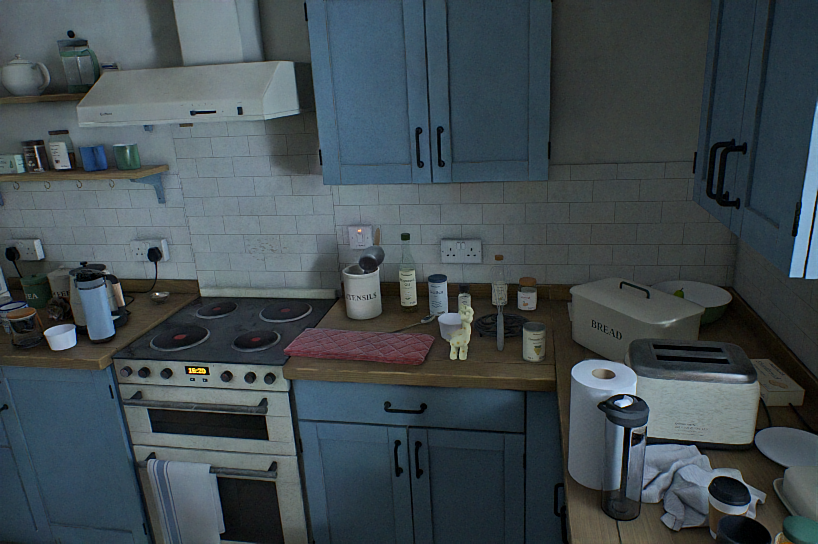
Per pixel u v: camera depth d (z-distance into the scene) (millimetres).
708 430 1272
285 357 1860
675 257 2063
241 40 1933
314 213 2264
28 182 2460
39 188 2459
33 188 2464
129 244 2464
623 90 1931
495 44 1665
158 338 2036
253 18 2015
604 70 1922
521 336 1895
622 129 1970
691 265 2062
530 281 2060
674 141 1951
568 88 1960
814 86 802
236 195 2301
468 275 2228
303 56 2089
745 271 1927
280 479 1968
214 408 1846
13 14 2243
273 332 2032
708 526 1079
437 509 1891
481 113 1732
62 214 2479
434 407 1761
